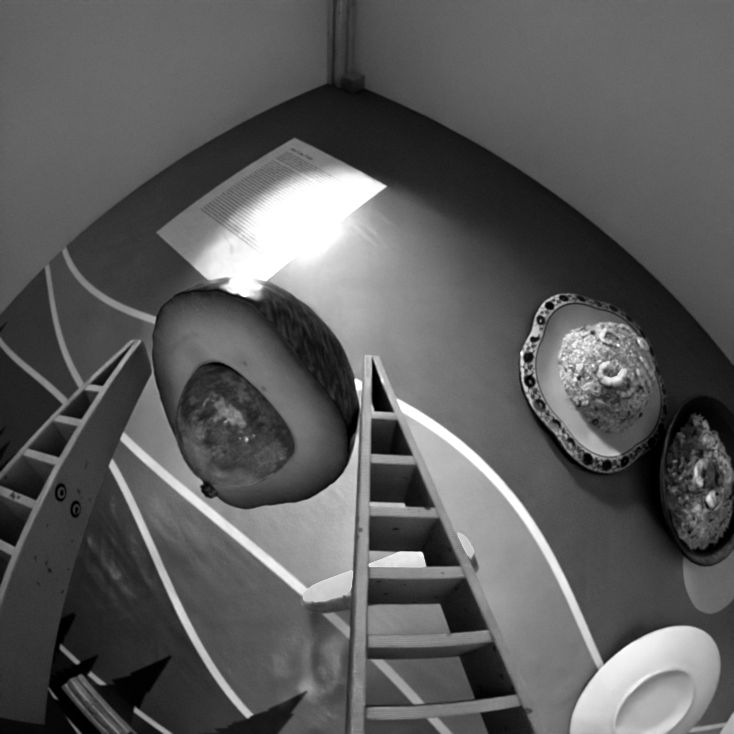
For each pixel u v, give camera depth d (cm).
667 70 28.1
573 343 44.8
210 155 59.1
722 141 28.9
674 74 27.7
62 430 8.5
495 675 5.3
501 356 46.7
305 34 55.1
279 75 59.9
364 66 64.6
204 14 38.2
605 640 33.1
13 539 6.7
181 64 43.5
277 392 10.3
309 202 54.7
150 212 53.5
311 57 61.2
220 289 8.8
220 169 57.5
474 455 41.9
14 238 40.4
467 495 40.2
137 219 52.9
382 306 48.3
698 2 15.9
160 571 34.9
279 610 34.5
